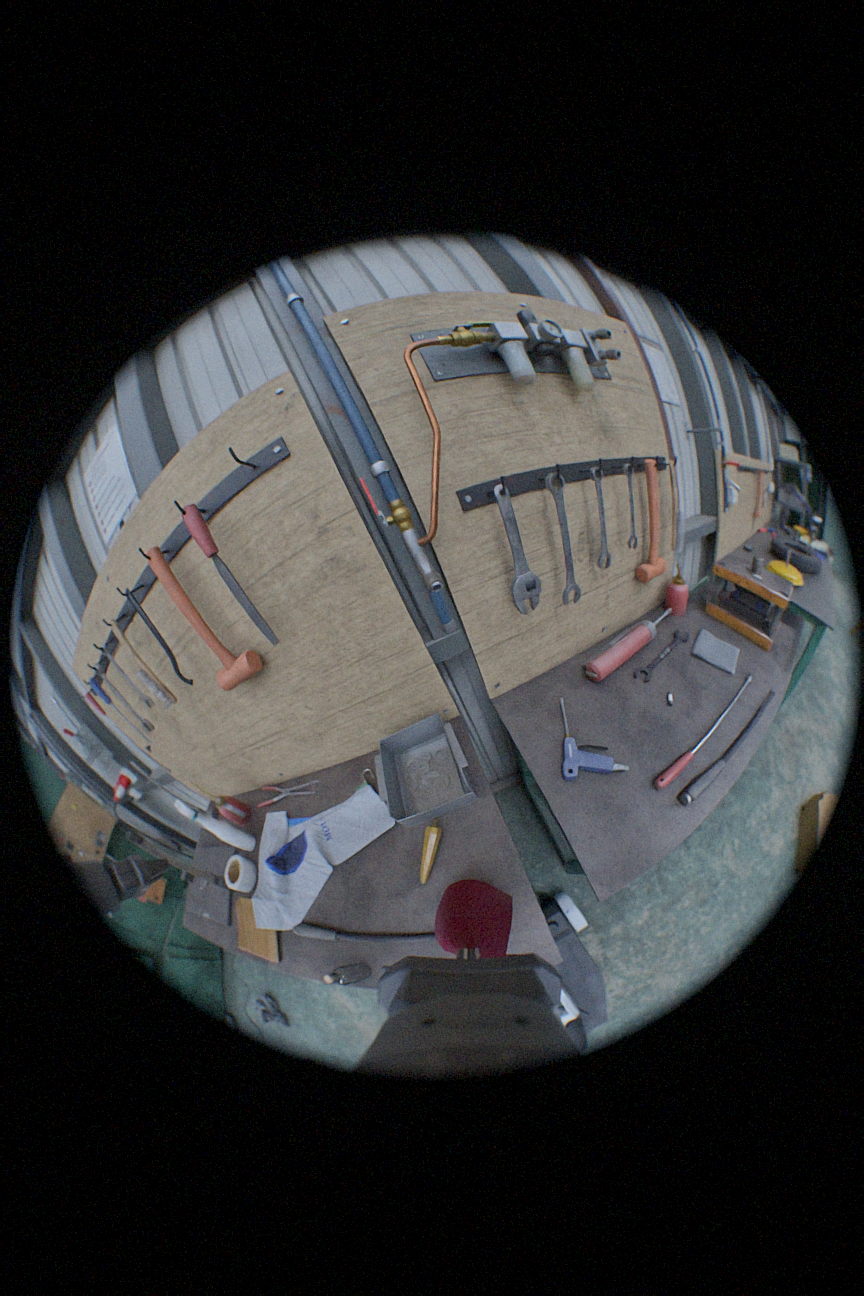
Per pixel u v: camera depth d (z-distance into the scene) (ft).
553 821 2.651
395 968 0.222
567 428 0.995
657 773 0.996
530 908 0.763
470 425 0.954
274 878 1.070
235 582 0.990
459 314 0.469
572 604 1.738
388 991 0.167
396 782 1.680
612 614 1.903
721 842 1.199
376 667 1.636
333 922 0.895
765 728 0.609
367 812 1.571
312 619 1.355
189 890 0.942
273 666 1.444
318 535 1.117
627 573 1.696
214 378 0.475
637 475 1.207
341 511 1.082
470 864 1.092
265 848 1.467
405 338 0.565
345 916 0.933
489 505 1.236
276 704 1.605
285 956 0.615
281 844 1.392
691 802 0.713
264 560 1.096
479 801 1.412
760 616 1.023
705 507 1.722
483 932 0.456
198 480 0.708
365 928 0.852
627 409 0.874
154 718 1.337
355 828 1.488
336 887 1.125
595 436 1.027
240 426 0.639
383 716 1.889
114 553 0.607
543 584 1.590
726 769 0.696
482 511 1.250
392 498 1.053
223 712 1.522
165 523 0.736
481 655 1.796
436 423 0.815
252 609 1.101
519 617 1.693
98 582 0.603
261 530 1.005
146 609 0.921
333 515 1.082
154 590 0.895
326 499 1.026
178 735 1.511
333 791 1.856
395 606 1.441
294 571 1.181
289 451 0.825
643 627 1.683
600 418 0.942
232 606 1.163
